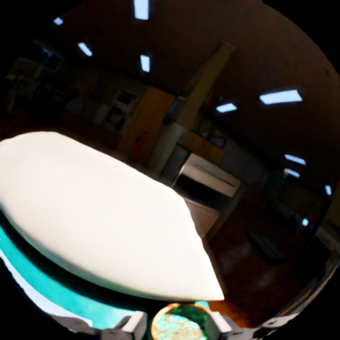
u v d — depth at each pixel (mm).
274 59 1310
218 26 1270
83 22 1372
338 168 1921
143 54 3335
